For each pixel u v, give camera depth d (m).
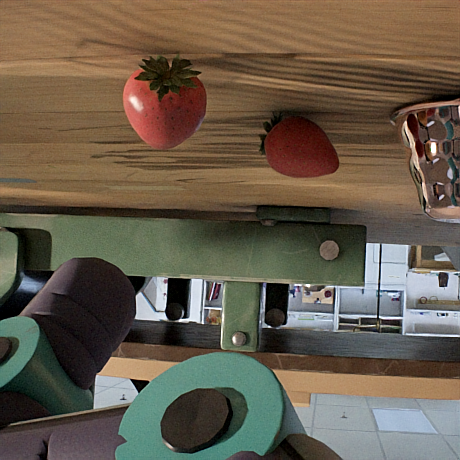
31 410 0.077
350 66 0.175
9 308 0.720
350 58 0.169
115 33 0.159
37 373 0.080
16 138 0.293
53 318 0.087
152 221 0.529
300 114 0.229
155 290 8.433
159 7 0.142
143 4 0.140
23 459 0.052
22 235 0.544
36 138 0.292
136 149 0.309
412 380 0.521
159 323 0.812
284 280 0.507
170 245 0.524
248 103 0.219
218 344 0.586
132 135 0.278
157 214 0.626
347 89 0.196
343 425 5.916
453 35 0.146
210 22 0.149
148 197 0.495
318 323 8.029
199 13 0.144
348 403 7.064
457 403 7.182
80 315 0.088
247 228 0.515
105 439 0.050
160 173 0.378
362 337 0.739
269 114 0.232
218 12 0.143
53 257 0.541
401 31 0.147
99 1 0.139
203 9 0.142
